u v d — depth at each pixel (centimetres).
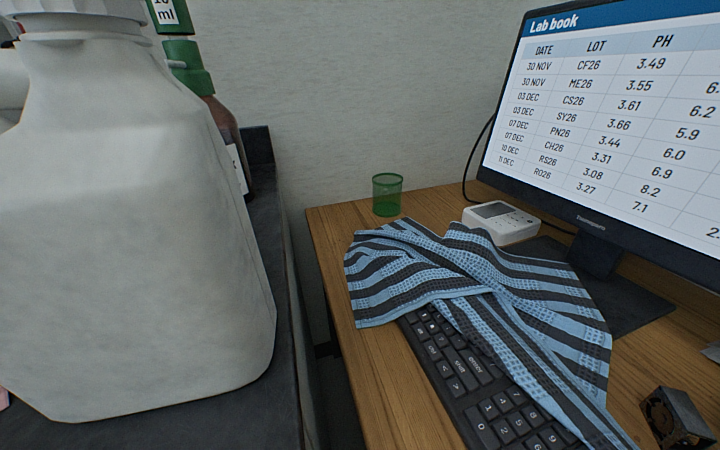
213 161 13.4
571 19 39.1
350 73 61.7
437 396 31.1
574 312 38.9
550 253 51.4
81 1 9.0
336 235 62.2
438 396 30.8
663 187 32.1
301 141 66.1
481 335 33.9
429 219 66.8
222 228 13.5
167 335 14.2
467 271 43.6
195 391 17.2
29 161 10.1
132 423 17.1
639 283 45.2
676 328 37.6
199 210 12.0
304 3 53.0
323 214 71.4
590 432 24.6
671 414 25.8
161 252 11.8
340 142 69.2
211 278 13.5
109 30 9.9
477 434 26.4
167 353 14.9
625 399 30.1
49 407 15.5
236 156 40.9
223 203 13.8
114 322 13.1
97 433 16.7
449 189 82.3
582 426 25.0
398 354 35.9
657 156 32.3
